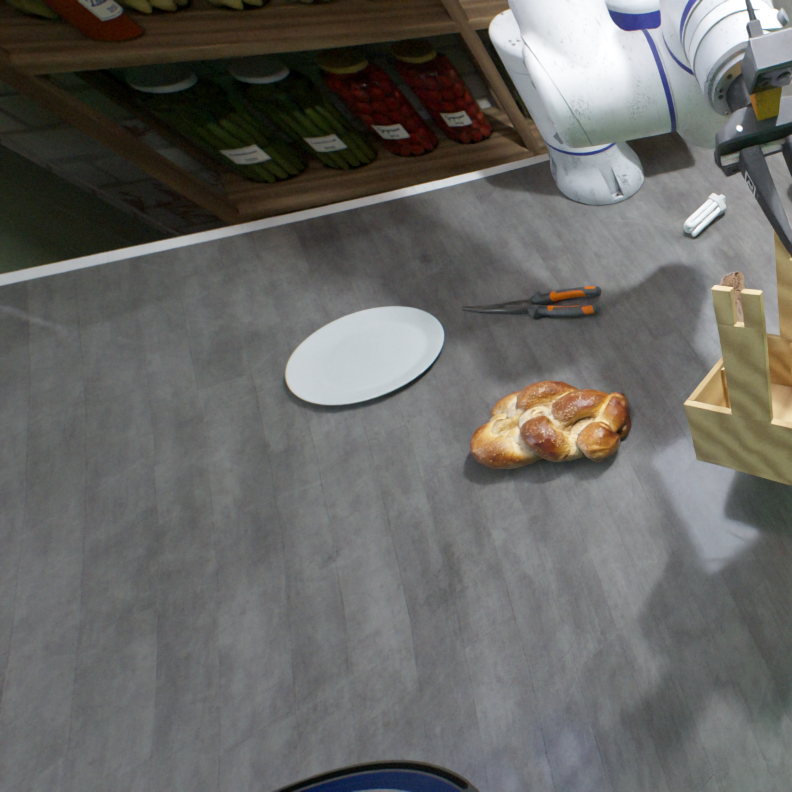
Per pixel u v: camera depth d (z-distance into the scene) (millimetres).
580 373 769
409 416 723
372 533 638
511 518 646
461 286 861
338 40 1242
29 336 783
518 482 671
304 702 555
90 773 537
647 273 897
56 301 815
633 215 986
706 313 848
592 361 782
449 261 891
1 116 1333
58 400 732
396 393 743
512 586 604
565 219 968
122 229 1382
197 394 739
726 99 448
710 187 1047
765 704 548
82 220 1301
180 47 1156
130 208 1535
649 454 695
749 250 943
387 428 713
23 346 774
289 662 573
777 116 426
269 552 630
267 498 663
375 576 613
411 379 738
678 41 483
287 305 825
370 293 844
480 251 909
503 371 768
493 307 827
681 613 589
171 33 1179
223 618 596
